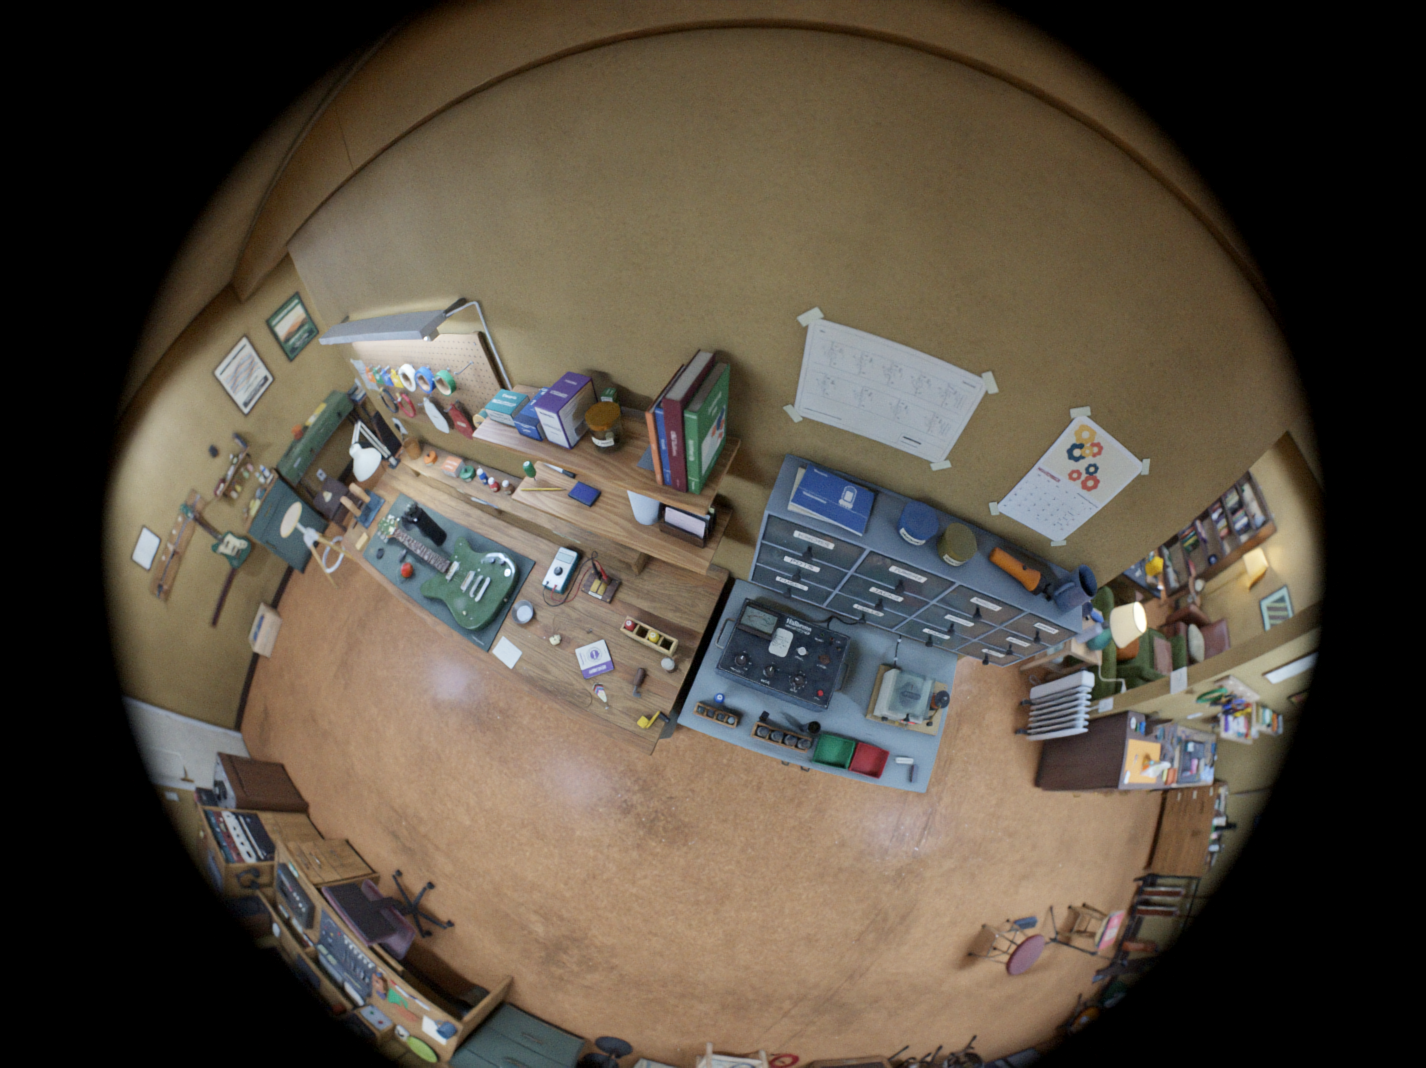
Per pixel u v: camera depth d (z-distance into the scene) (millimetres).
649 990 1061
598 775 1792
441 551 1409
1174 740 873
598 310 631
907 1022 728
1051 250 237
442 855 1391
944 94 138
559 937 1227
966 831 1539
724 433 757
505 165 356
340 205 366
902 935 1210
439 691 1936
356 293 700
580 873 1486
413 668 1985
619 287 572
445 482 1432
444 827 1498
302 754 1456
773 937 1301
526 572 1377
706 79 212
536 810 1656
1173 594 2098
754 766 1843
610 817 1677
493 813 1608
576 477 1101
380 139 210
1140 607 1182
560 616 1310
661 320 614
